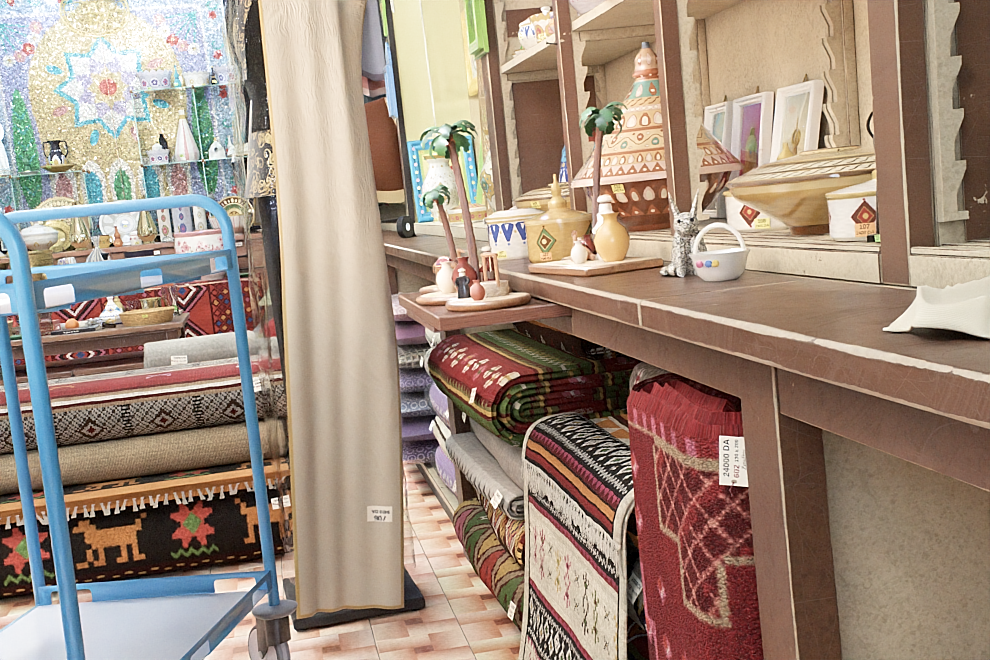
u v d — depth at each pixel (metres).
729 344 1.212
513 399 2.556
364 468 3.051
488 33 3.405
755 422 1.255
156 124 8.012
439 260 2.414
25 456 2.798
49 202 7.947
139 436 3.854
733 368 1.308
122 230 7.993
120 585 2.796
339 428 3.045
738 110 2.506
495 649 2.857
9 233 1.818
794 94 2.251
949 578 1.284
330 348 3.015
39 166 7.923
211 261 7.184
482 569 2.918
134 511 3.683
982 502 1.282
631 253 2.286
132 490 3.658
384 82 6.006
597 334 1.839
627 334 1.683
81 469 3.770
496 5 3.390
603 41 2.889
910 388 0.879
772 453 1.222
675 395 1.543
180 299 7.048
